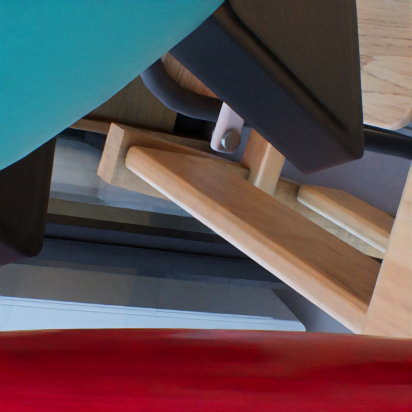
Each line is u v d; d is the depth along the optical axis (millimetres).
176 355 104
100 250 1348
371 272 576
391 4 1132
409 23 1105
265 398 108
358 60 75
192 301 1736
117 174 734
